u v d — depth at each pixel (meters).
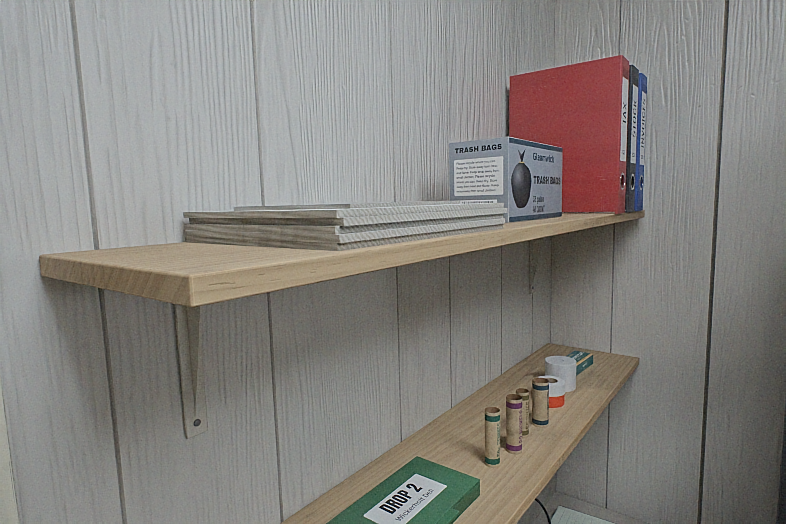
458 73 0.885
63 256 0.367
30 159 0.383
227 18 0.512
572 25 1.216
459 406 0.931
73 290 0.412
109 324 0.436
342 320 0.676
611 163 0.915
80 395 0.421
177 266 0.285
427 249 0.422
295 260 0.306
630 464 1.250
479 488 0.647
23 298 0.384
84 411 0.424
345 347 0.684
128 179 0.442
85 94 0.411
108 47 0.423
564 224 0.700
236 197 0.533
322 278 0.324
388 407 0.771
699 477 1.156
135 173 0.447
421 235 0.433
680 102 1.094
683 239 1.121
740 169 1.041
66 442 0.414
